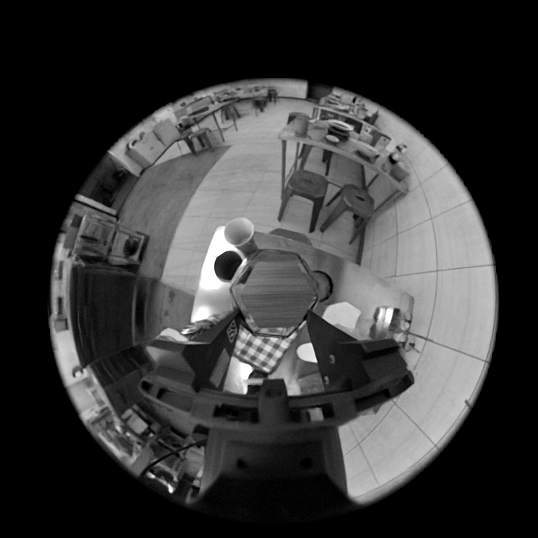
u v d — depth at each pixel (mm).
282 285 92
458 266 143
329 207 1078
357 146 298
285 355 416
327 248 1111
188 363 50
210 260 406
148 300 1213
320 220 1093
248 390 387
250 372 425
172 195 1116
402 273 503
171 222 1142
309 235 1109
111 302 608
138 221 1155
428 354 250
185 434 1381
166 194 1115
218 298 412
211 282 410
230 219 1124
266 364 396
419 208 308
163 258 1172
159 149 817
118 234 1184
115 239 1193
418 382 245
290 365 418
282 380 54
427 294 320
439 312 242
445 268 215
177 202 1122
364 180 952
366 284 392
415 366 295
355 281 393
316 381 367
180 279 1178
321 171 1039
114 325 662
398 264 540
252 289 92
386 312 394
